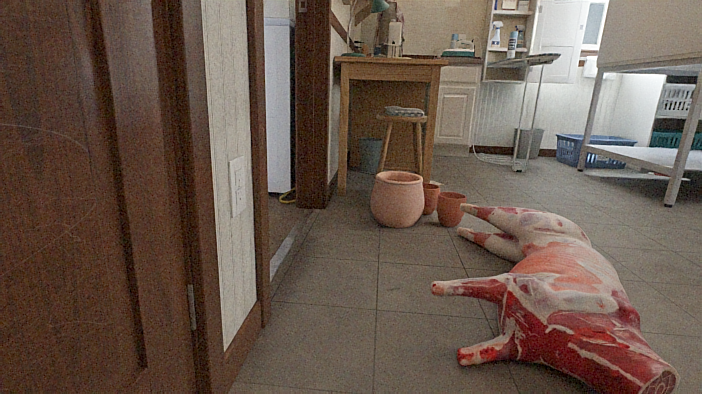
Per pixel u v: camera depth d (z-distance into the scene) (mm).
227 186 703
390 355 866
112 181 420
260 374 794
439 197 1692
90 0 374
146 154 462
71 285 365
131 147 434
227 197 706
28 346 323
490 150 3868
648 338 966
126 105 421
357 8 2607
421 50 3679
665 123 3643
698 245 1612
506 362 859
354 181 2492
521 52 3591
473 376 812
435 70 1910
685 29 2090
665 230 1783
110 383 437
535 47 3379
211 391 647
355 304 1066
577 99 3674
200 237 570
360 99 2837
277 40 1836
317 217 1770
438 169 2992
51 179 335
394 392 760
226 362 720
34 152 317
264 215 884
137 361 485
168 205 517
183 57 497
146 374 490
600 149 2850
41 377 337
